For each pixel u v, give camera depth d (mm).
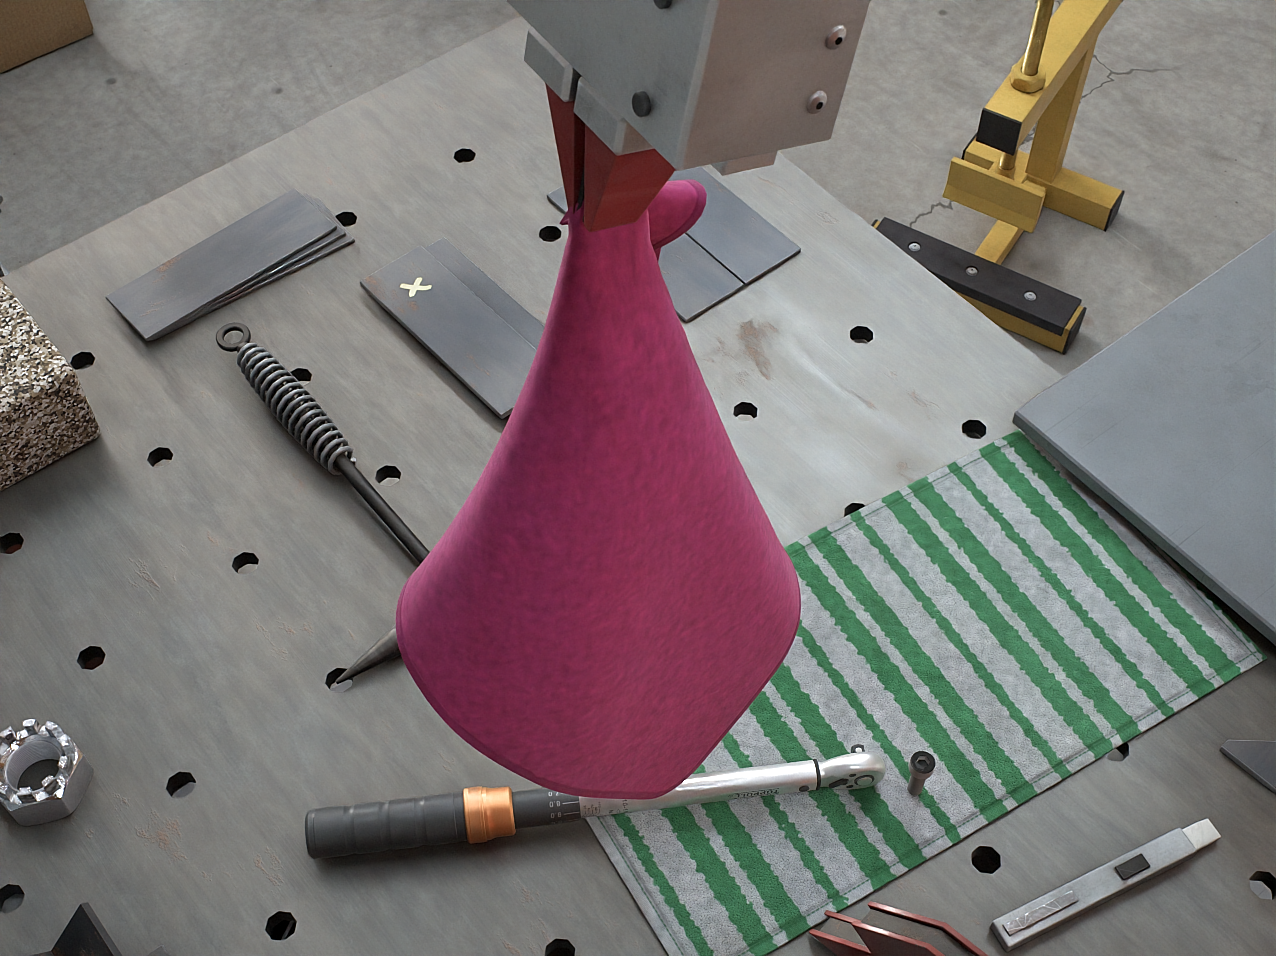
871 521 971
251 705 901
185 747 886
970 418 1021
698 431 540
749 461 1001
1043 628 927
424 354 1053
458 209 1132
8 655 920
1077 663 913
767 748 882
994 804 862
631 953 817
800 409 1025
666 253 1102
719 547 587
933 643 921
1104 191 2360
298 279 1093
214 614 936
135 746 886
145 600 942
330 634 928
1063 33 2091
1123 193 2358
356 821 830
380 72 2588
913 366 1046
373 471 997
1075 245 2358
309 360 1050
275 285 1089
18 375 960
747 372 1043
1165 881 839
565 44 409
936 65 2595
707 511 567
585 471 512
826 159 2466
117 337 1062
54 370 962
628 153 426
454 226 1122
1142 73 2583
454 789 871
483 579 544
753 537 606
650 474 528
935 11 2676
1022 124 1998
